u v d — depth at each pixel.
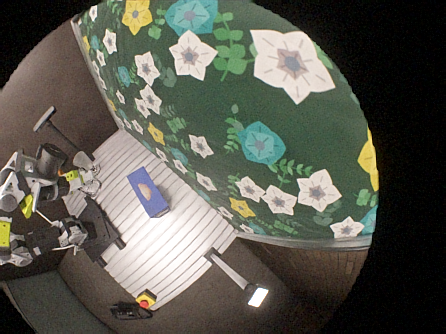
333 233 0.054
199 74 0.100
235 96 0.098
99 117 0.551
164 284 0.403
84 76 0.256
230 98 0.105
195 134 0.219
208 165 0.275
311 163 0.070
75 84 0.254
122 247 0.416
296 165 0.093
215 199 0.403
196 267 0.428
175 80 0.132
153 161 0.549
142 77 0.161
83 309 0.709
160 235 0.475
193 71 0.101
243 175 0.200
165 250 0.447
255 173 0.170
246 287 0.156
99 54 0.120
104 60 0.144
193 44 0.060
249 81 0.069
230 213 0.388
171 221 0.480
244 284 0.174
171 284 0.404
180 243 0.457
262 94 0.071
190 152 0.291
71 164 0.596
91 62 0.164
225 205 0.372
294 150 0.084
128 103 0.300
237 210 0.327
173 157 0.403
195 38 0.050
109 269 0.408
